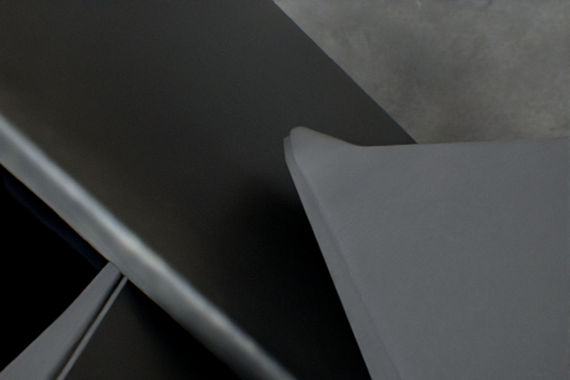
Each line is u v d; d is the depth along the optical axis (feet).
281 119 0.354
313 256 0.262
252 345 0.204
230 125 0.293
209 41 0.360
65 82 0.225
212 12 0.413
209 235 0.224
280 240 0.253
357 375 0.229
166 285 0.202
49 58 0.228
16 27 0.227
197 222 0.224
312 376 0.213
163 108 0.259
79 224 0.201
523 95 0.884
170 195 0.224
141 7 0.318
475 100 0.904
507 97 0.891
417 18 0.862
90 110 0.224
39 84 0.215
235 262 0.224
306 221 0.279
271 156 0.302
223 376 0.241
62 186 0.197
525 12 0.825
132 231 0.200
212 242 0.223
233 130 0.292
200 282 0.206
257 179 0.274
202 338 0.206
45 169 0.196
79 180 0.199
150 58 0.282
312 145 0.235
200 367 0.228
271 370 0.205
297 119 0.378
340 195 0.165
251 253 0.233
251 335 0.206
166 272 0.201
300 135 0.264
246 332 0.206
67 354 0.171
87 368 0.169
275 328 0.216
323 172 0.193
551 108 0.884
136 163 0.222
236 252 0.228
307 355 0.218
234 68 0.358
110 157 0.215
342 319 0.245
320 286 0.250
